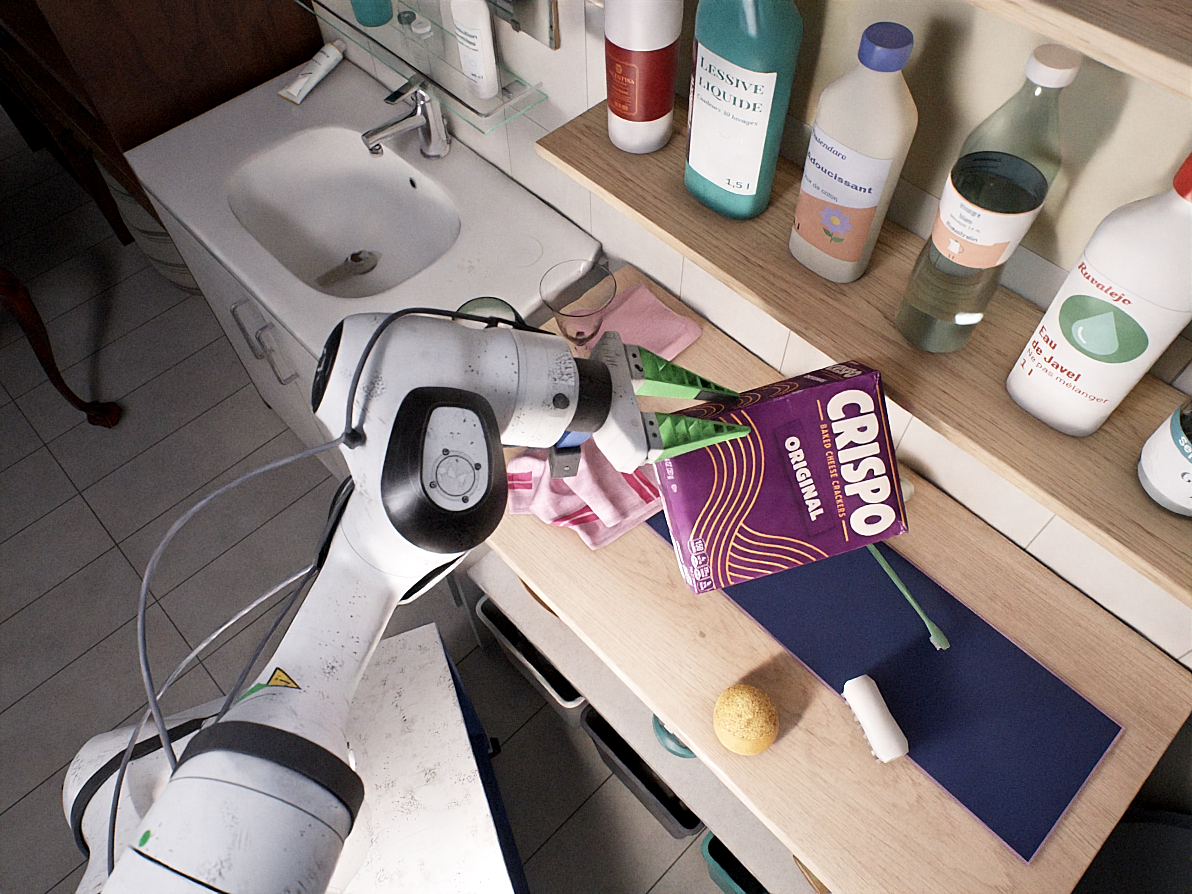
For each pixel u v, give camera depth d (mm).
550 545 1122
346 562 649
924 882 899
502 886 1056
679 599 1077
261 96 1663
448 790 1118
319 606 626
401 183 1610
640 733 1448
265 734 490
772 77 798
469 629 1950
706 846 1449
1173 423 702
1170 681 1009
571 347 1304
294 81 1654
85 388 2352
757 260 914
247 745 483
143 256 2628
